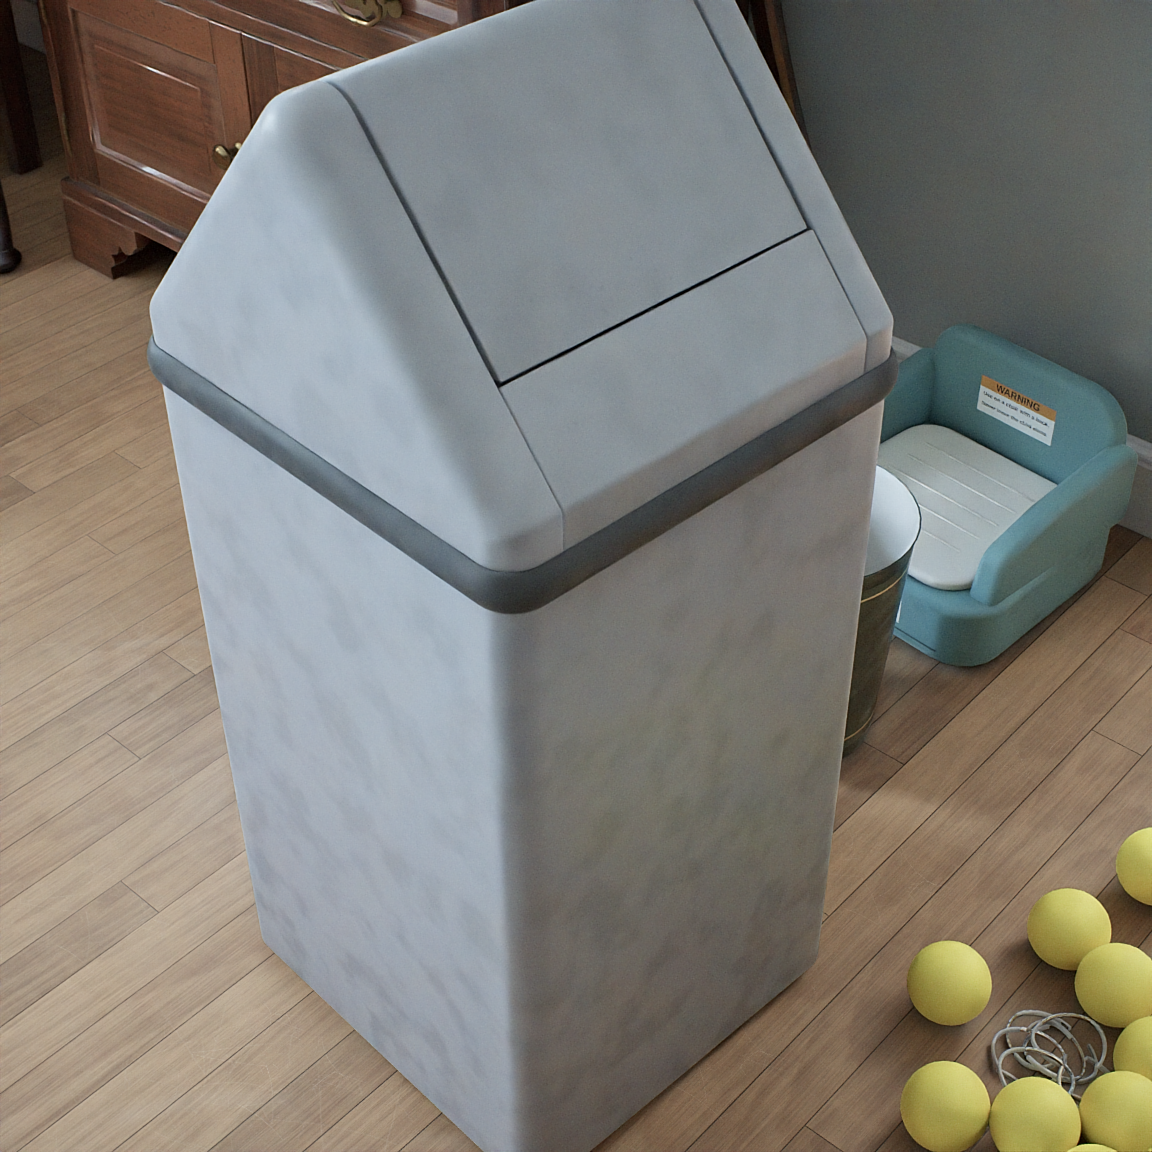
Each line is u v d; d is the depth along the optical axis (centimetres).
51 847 168.8
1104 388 189.7
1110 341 196.5
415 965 134.1
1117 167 185.5
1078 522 186.4
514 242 101.4
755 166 111.7
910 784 174.2
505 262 100.8
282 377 108.2
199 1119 145.4
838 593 127.0
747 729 126.8
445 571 102.5
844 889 163.9
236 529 122.9
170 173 232.3
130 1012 153.8
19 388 230.8
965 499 193.6
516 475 98.8
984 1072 148.2
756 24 196.1
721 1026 147.5
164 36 217.0
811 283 112.3
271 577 122.1
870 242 212.7
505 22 104.6
